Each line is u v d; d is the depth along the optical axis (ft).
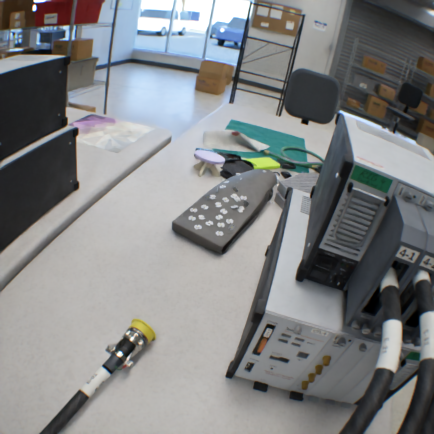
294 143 4.623
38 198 2.173
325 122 7.739
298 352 1.287
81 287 1.843
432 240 0.849
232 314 1.903
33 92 1.826
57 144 2.196
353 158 1.084
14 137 1.809
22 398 1.155
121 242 2.251
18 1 5.837
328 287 1.373
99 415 1.218
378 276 0.958
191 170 3.320
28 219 2.119
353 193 1.088
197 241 2.340
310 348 1.254
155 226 2.470
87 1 5.544
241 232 2.513
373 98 16.488
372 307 1.114
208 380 1.505
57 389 1.265
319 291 1.344
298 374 1.374
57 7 5.244
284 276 1.391
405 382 1.213
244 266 2.277
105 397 1.307
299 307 1.251
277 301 1.262
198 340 1.707
